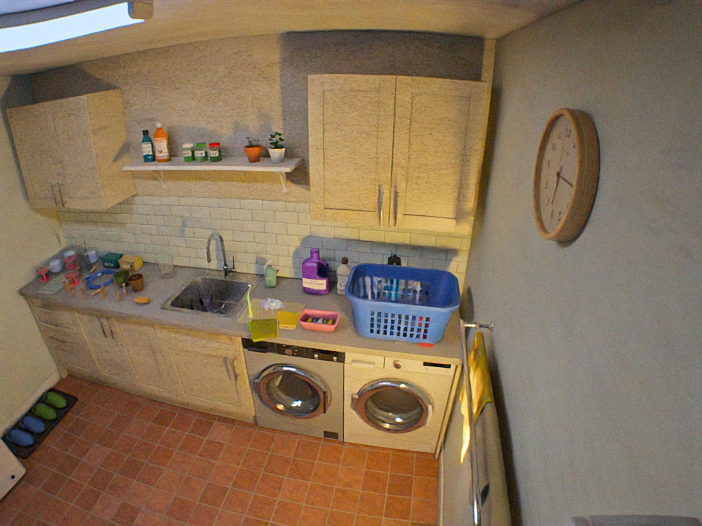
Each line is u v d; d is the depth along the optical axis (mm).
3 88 1978
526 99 1163
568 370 720
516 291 1179
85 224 2662
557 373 774
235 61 1942
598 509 492
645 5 452
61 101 1858
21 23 679
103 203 2149
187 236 2540
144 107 2148
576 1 676
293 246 2435
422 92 1582
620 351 529
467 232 1853
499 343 1320
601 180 640
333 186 1871
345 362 2095
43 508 1798
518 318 1126
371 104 1652
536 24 1015
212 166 2013
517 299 1159
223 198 2359
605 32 584
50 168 2095
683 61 381
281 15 1216
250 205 2347
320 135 1752
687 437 342
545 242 945
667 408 388
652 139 464
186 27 1303
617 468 471
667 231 431
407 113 1637
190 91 2061
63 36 703
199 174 2312
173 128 2189
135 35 1305
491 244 1629
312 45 1846
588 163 648
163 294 2341
